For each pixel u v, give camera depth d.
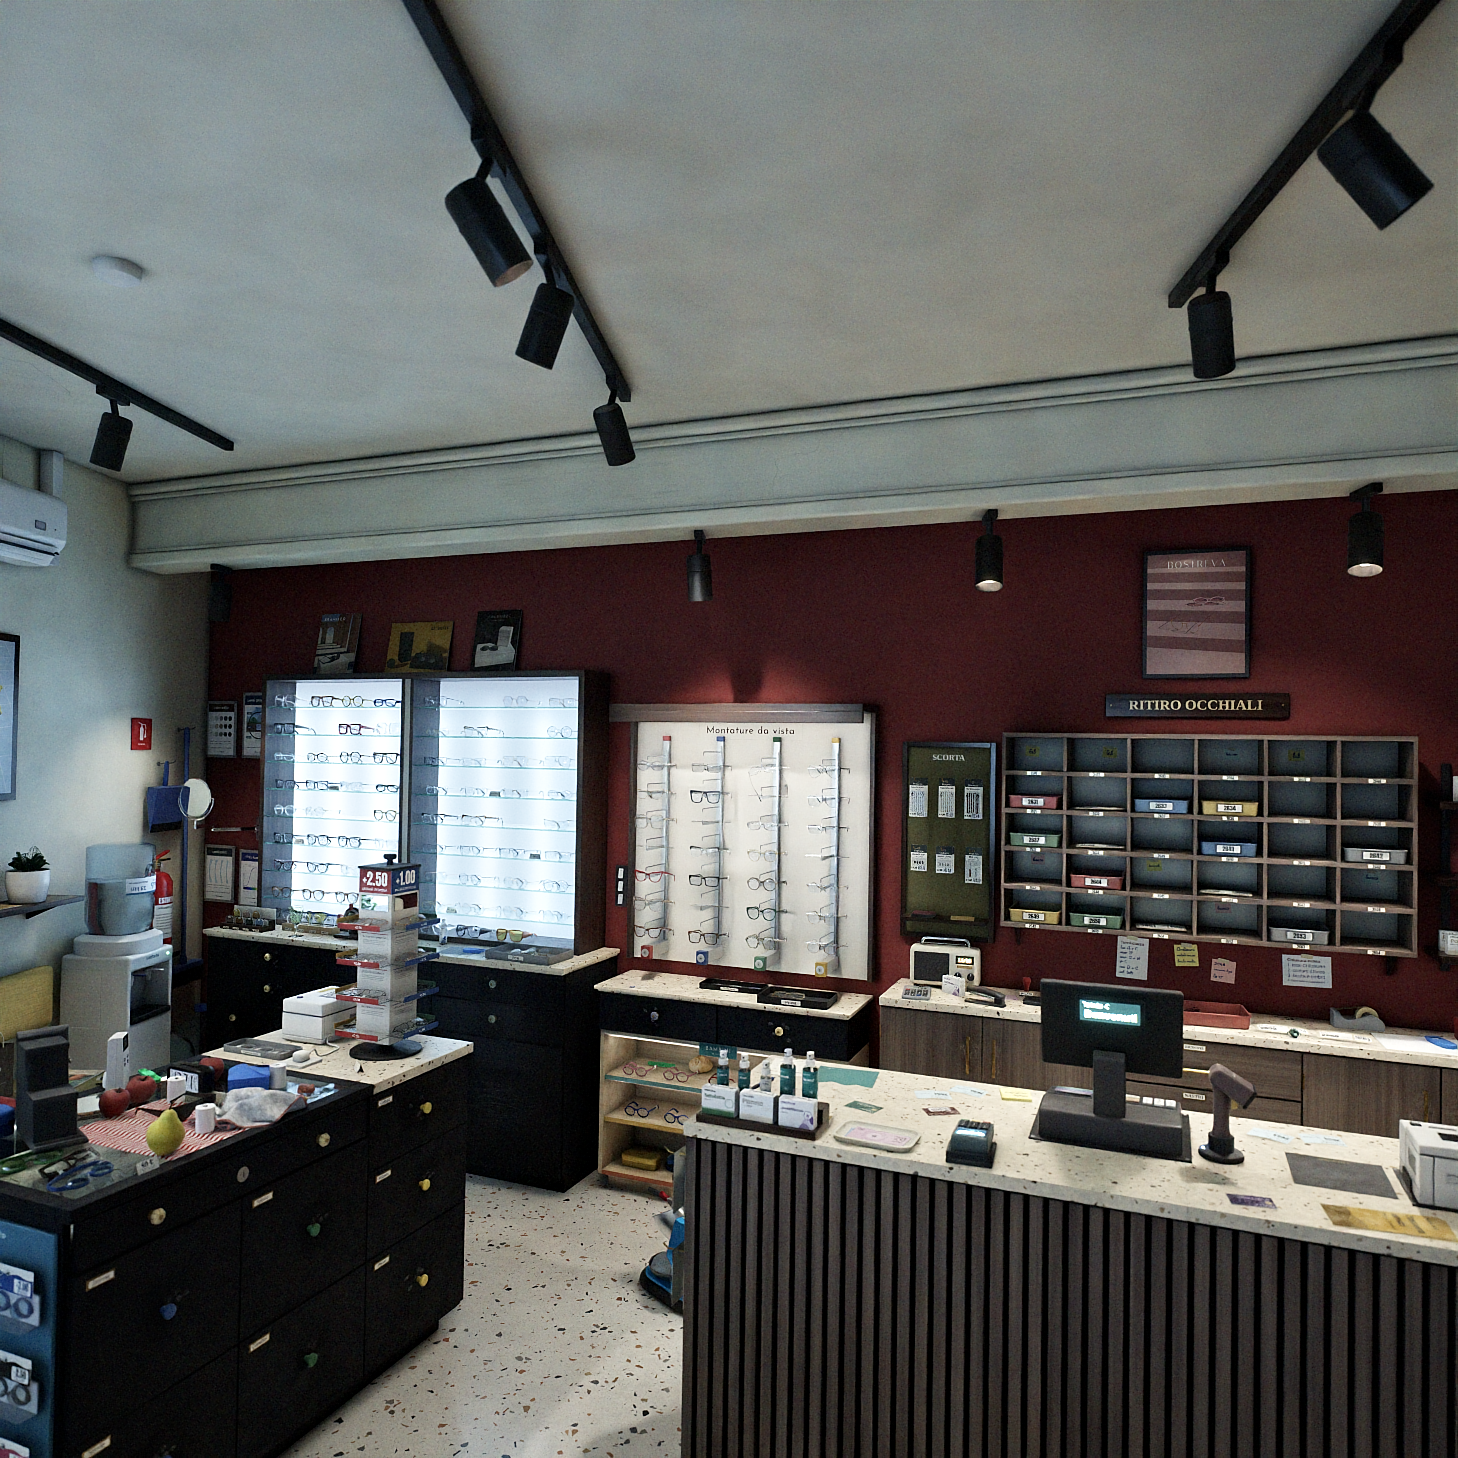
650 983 4.317
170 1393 2.293
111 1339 2.163
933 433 3.508
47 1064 2.448
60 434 4.111
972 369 3.254
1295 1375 2.013
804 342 3.059
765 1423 2.416
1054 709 3.937
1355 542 3.099
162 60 1.831
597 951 4.536
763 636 4.386
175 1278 2.303
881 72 1.833
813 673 4.299
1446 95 1.872
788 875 4.302
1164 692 3.794
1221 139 2.016
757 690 4.391
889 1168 2.316
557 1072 4.197
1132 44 1.750
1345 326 2.884
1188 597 3.750
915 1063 3.766
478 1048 4.342
